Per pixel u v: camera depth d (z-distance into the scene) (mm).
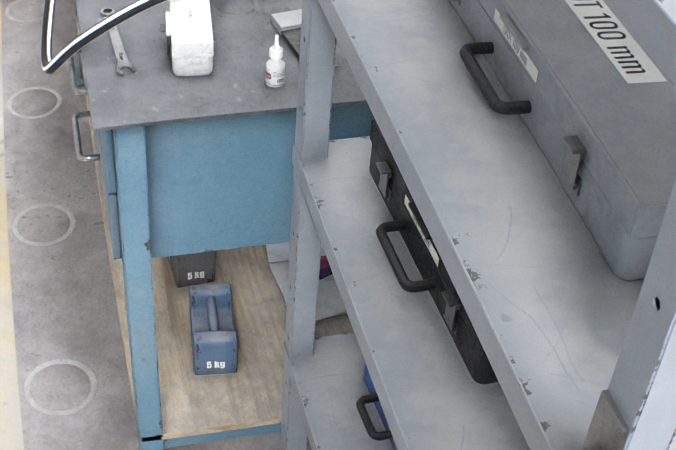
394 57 1111
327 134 1420
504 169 986
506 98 1070
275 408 1951
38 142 2809
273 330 2092
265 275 2201
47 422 2142
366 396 1570
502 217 936
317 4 1294
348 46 1141
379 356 1192
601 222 899
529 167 990
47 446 2098
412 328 1227
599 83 959
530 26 1024
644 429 642
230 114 1470
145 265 1639
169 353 2030
